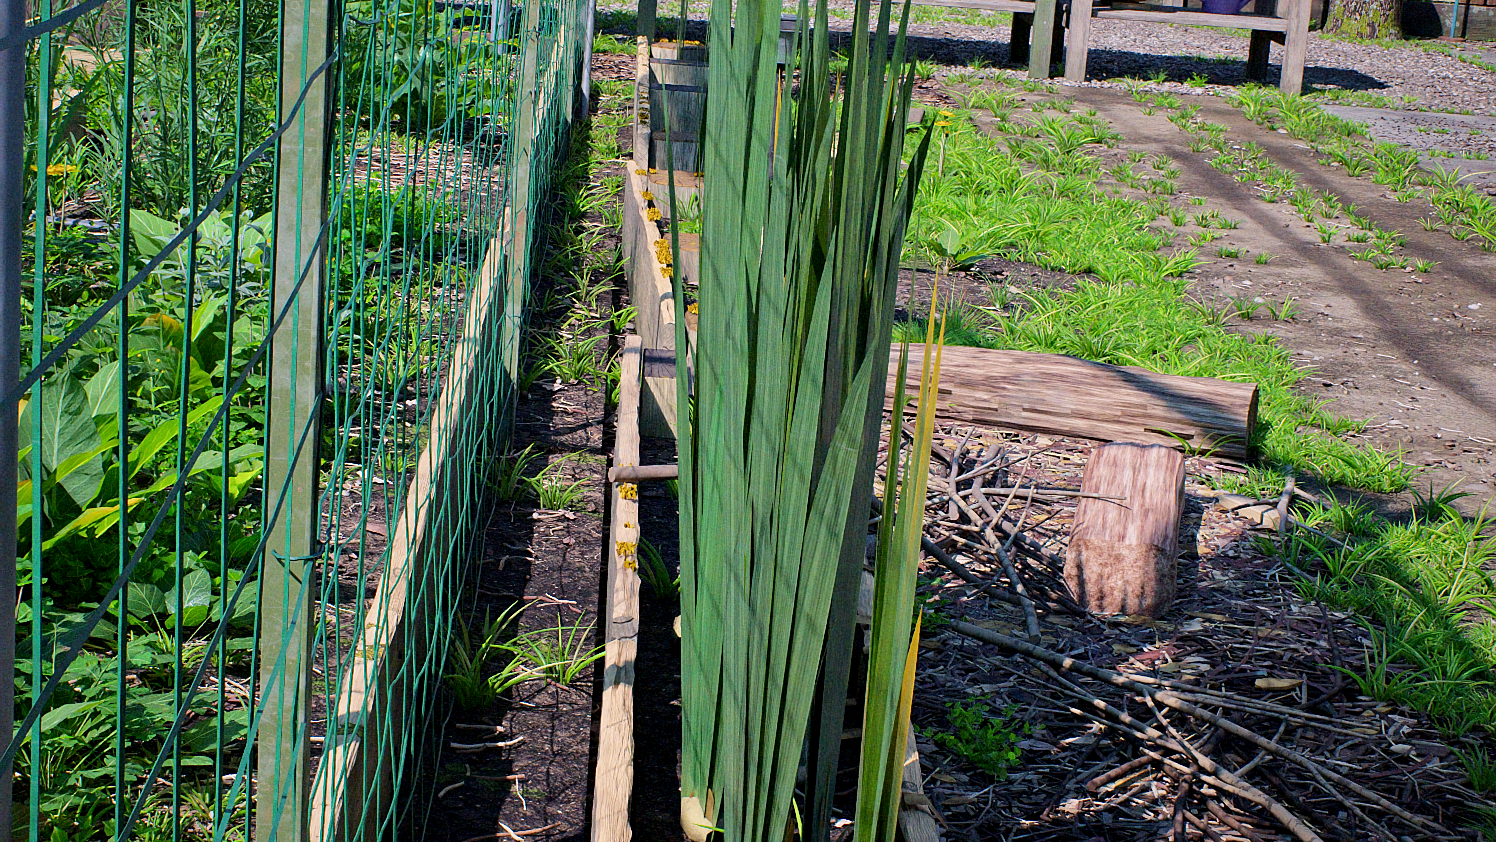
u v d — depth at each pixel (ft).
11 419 5.699
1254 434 13.519
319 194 3.900
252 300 11.313
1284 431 13.881
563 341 13.897
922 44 32.748
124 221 2.317
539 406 12.855
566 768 8.339
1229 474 12.943
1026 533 11.619
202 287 11.194
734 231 7.071
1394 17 38.368
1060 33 31.610
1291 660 10.282
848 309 6.034
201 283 11.193
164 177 13.230
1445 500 12.517
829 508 5.648
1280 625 10.596
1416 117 29.126
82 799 7.019
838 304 7.407
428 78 18.057
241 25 2.914
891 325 7.038
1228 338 16.045
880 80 7.593
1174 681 9.813
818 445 7.344
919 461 4.606
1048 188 21.623
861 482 6.809
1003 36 34.673
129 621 8.171
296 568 4.060
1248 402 13.288
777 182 6.217
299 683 4.091
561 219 18.022
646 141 18.527
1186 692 9.709
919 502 4.514
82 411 8.626
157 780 7.293
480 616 9.722
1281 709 9.312
